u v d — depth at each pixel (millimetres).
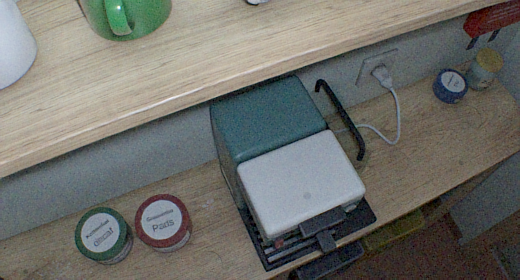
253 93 643
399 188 833
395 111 932
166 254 763
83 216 737
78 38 351
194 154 818
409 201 818
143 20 332
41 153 298
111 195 812
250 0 326
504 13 787
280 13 364
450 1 379
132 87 321
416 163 863
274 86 650
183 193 828
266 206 549
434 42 854
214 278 740
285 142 606
